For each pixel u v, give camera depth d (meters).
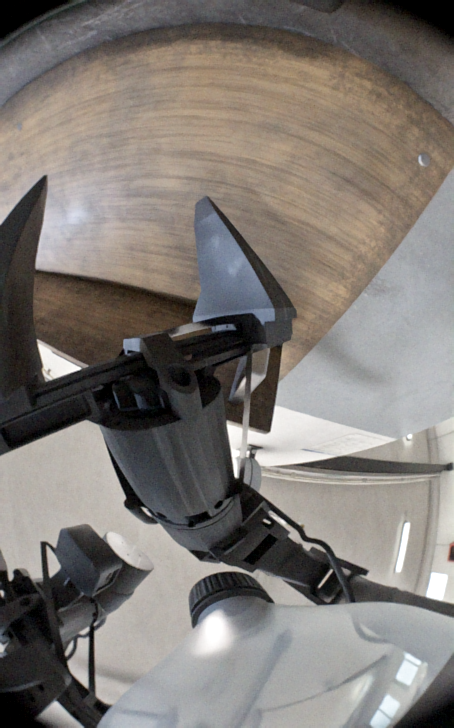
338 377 0.358
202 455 0.063
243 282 0.085
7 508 0.799
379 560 1.477
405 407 0.377
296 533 1.769
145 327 0.225
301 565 0.134
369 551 1.604
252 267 0.078
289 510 1.939
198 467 0.062
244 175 0.105
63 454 1.577
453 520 1.261
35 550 0.704
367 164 0.061
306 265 0.171
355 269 0.153
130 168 0.098
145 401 0.067
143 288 0.248
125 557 0.093
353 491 2.199
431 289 0.139
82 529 0.073
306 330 0.247
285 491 2.071
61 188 0.098
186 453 0.059
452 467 2.045
